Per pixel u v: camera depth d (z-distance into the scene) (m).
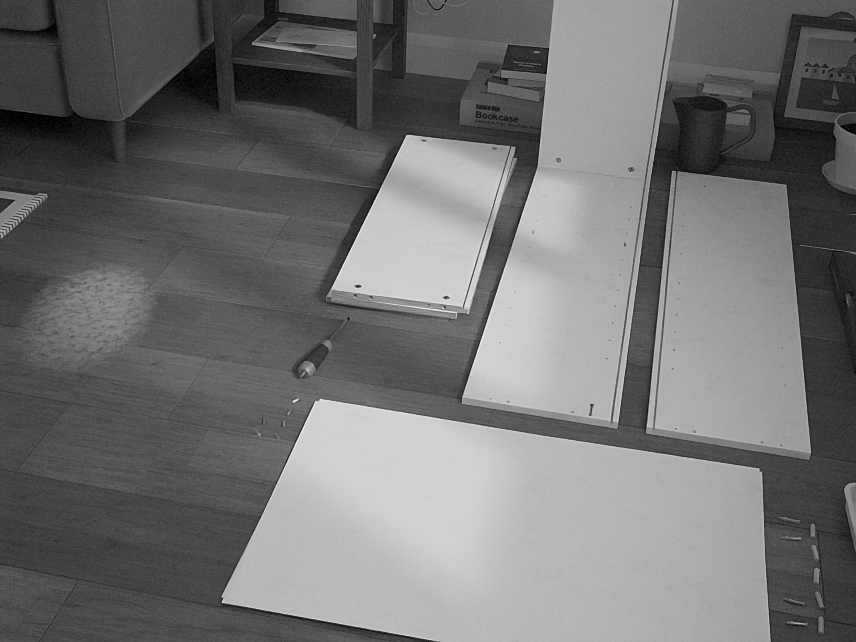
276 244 2.519
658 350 2.206
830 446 2.005
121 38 2.612
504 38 3.291
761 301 2.369
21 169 2.774
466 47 3.316
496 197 2.662
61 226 2.550
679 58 3.214
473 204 2.616
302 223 2.602
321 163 2.865
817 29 3.070
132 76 2.686
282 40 3.119
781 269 2.481
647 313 2.342
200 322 2.253
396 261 2.390
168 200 2.671
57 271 2.392
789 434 2.003
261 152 2.904
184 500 1.828
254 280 2.392
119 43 2.613
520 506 1.839
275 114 3.106
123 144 2.804
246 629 1.613
